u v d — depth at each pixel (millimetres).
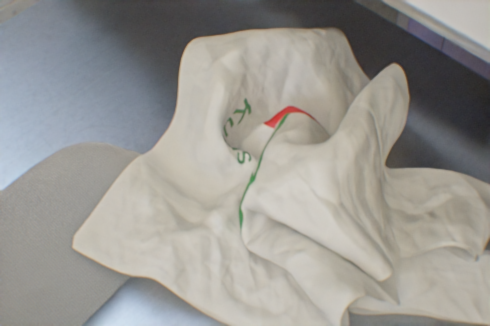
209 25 529
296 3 542
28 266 370
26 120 472
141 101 478
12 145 457
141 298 379
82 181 404
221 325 366
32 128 467
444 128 449
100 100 481
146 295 380
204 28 527
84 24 537
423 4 224
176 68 499
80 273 369
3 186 435
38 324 349
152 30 528
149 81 491
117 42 521
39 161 447
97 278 369
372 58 496
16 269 369
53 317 353
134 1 553
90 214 391
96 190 400
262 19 530
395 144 442
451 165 429
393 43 506
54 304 357
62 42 524
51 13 549
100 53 514
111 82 492
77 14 546
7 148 456
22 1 2331
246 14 535
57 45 522
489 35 209
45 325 350
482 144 439
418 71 486
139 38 523
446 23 221
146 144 452
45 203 398
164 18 537
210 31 524
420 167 429
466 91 471
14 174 441
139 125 464
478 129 448
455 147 439
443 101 465
